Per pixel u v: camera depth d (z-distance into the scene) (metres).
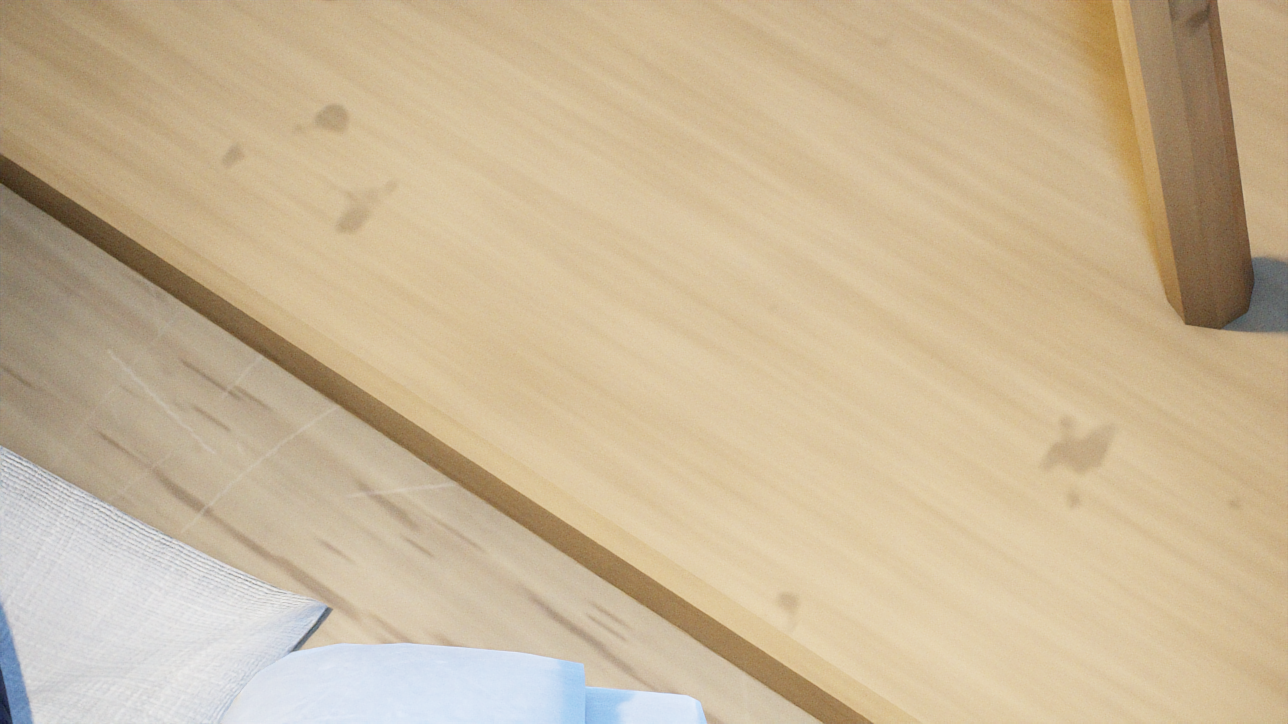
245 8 0.374
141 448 0.376
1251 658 0.326
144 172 0.369
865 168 0.353
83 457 0.377
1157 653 0.328
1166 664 0.327
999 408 0.340
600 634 0.358
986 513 0.336
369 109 0.366
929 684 0.331
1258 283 0.340
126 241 0.371
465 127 0.363
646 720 0.100
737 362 0.347
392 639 0.363
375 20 0.371
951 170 0.351
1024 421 0.339
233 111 0.369
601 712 0.100
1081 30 0.355
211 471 0.374
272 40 0.372
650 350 0.350
